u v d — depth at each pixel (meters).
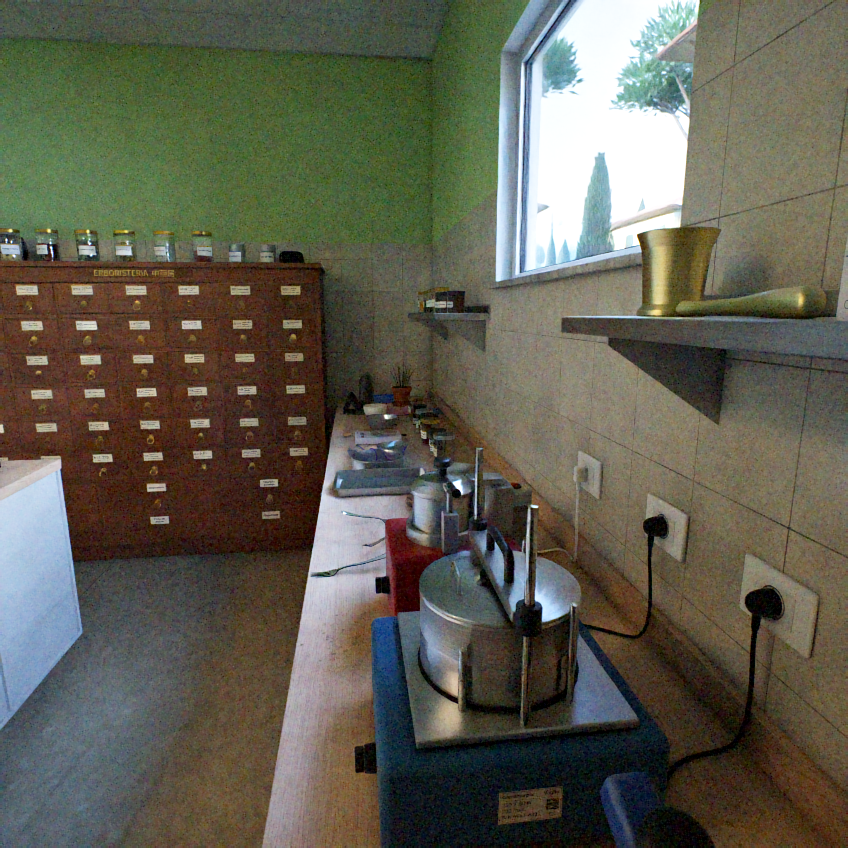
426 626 0.673
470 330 2.253
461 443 2.520
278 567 3.256
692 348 0.795
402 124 3.502
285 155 3.454
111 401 3.175
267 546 3.472
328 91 3.414
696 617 0.892
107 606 2.831
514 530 1.321
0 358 3.058
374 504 1.727
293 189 3.498
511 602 0.606
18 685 1.979
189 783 1.766
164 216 3.437
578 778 0.595
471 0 2.346
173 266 3.059
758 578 0.737
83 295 3.048
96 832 1.600
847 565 0.613
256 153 3.432
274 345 3.225
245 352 3.213
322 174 3.502
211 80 3.324
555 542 1.439
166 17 2.947
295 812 0.665
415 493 1.013
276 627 2.637
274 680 2.258
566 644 0.643
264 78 3.357
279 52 3.340
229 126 3.384
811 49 0.641
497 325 2.072
